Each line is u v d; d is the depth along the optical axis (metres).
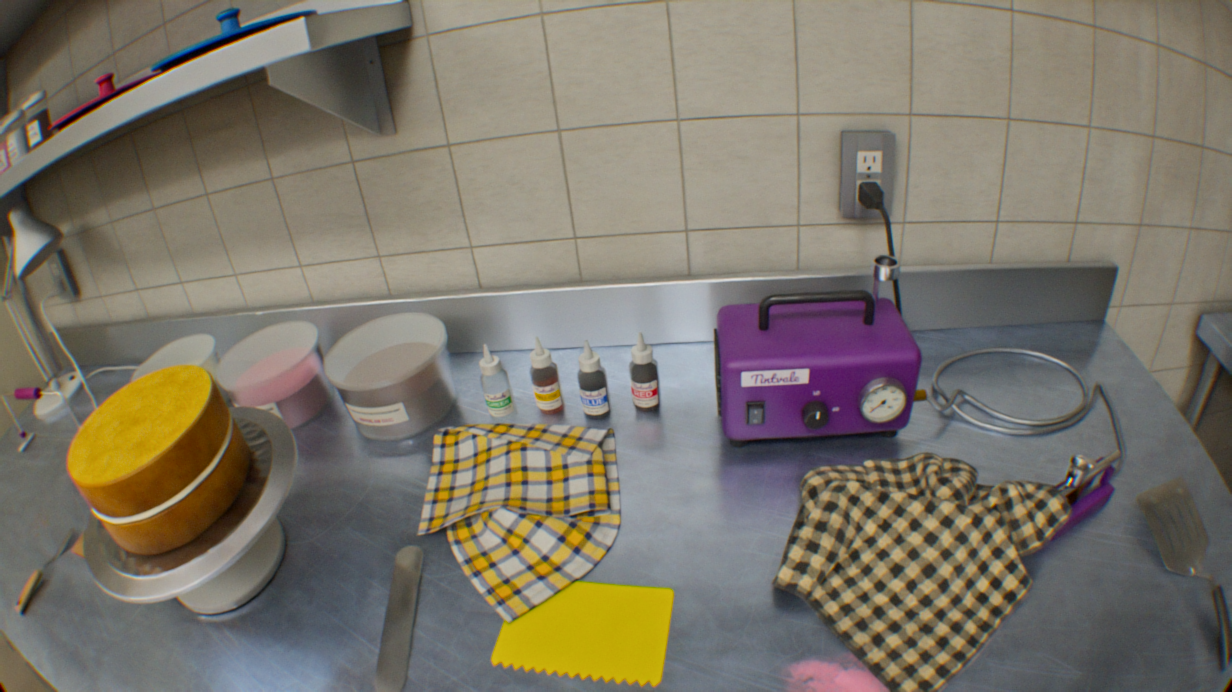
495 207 0.809
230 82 0.726
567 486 0.640
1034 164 0.688
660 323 0.858
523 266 0.854
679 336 0.867
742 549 0.553
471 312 0.877
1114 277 0.733
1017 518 0.458
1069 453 0.568
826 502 0.522
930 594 0.452
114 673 0.417
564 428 0.716
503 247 0.841
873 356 0.589
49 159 0.536
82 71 0.704
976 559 0.458
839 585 0.494
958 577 0.452
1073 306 0.770
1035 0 0.568
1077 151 0.665
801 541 0.504
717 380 0.656
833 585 0.495
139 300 0.962
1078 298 0.761
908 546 0.480
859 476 0.584
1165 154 0.630
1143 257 0.727
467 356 0.908
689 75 0.693
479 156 0.772
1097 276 0.737
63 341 1.032
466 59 0.702
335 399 0.846
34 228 0.710
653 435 0.712
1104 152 0.656
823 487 0.569
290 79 0.548
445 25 0.679
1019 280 0.761
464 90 0.724
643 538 0.581
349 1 0.651
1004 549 0.452
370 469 0.707
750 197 0.769
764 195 0.766
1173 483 0.456
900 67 0.653
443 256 0.856
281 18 0.527
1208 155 0.604
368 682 0.454
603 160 0.762
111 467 0.407
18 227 0.691
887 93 0.673
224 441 0.505
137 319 0.989
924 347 0.789
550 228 0.819
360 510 0.646
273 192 0.820
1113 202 0.692
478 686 0.451
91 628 0.464
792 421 0.636
